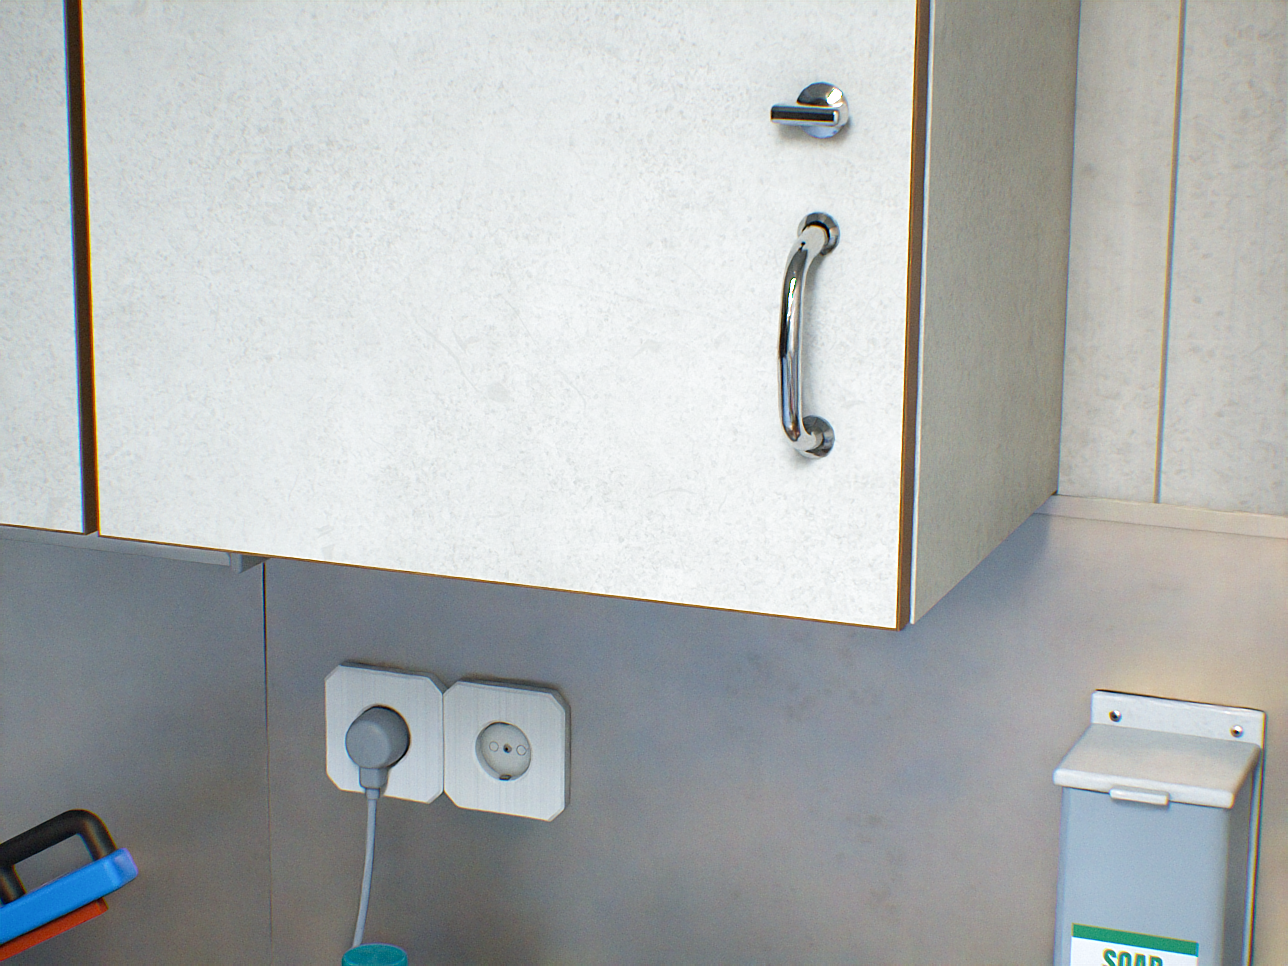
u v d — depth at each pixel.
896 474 1.346
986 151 1.424
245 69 1.428
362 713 1.845
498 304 1.404
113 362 1.493
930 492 1.386
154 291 1.475
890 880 1.741
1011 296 1.502
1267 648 1.624
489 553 1.435
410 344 1.427
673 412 1.381
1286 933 1.655
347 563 1.467
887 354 1.335
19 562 1.930
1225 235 1.586
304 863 1.897
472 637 1.813
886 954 1.753
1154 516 1.629
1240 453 1.609
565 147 1.373
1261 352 1.592
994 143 1.438
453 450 1.430
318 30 1.408
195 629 1.889
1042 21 1.508
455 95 1.388
